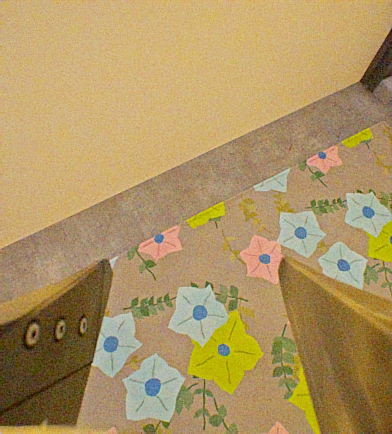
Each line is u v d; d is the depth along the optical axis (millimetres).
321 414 106
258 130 657
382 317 72
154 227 563
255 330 498
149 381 465
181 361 477
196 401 457
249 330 498
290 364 480
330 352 97
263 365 479
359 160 634
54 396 93
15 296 508
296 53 523
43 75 333
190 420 447
